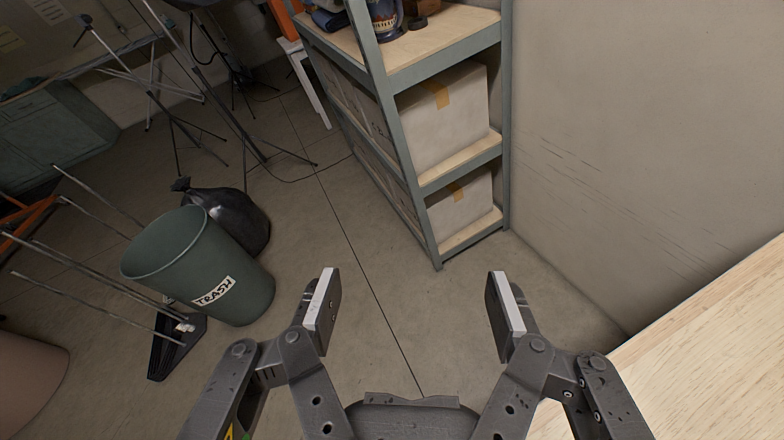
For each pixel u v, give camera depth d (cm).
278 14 220.6
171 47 420.5
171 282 119.6
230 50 451.1
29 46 364.4
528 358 10.6
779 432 26.7
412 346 127.9
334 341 139.0
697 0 48.4
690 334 33.0
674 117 59.9
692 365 31.3
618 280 99.3
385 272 156.3
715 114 53.8
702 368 30.9
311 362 10.6
